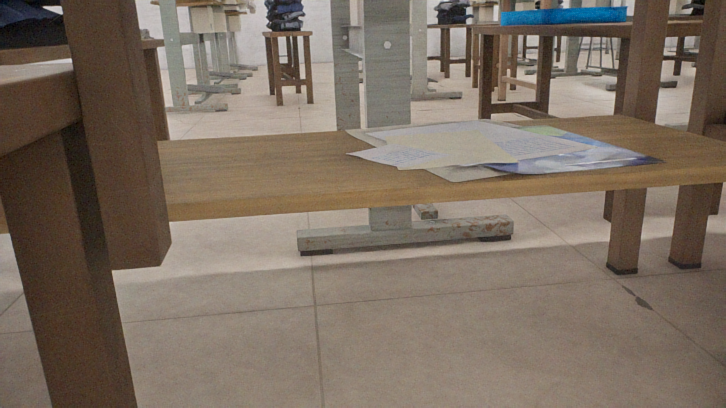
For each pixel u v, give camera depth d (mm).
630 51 966
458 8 4768
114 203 328
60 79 286
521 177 623
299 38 7584
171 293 1054
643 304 949
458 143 793
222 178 666
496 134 852
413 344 856
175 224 1432
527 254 1168
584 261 1124
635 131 847
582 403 711
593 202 1481
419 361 812
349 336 885
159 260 343
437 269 1113
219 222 1435
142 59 337
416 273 1099
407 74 1115
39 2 1377
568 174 628
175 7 3215
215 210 582
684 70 4844
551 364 793
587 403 710
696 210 1037
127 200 328
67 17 295
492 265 1122
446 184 607
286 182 638
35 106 255
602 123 920
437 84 4474
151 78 1933
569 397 723
